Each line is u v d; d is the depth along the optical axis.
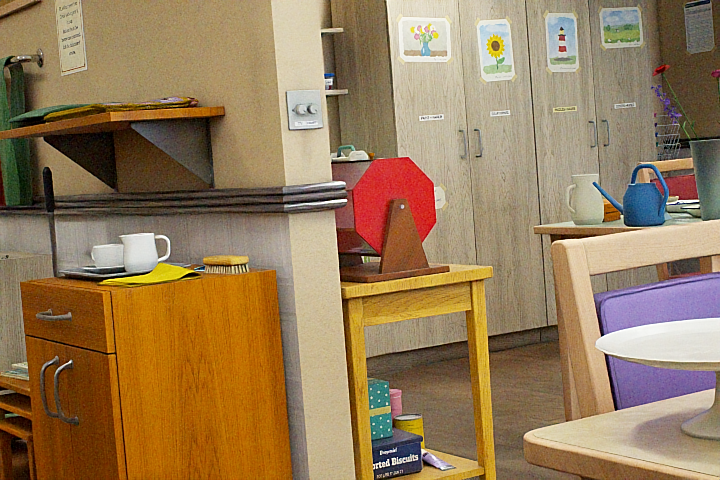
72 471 2.988
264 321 2.926
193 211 3.283
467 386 5.732
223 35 3.099
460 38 6.426
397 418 3.455
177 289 2.812
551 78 6.737
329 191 2.958
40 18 4.138
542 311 6.724
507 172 6.591
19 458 3.713
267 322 2.930
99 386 2.790
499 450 4.496
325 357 2.976
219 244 3.226
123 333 2.748
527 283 6.669
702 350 1.313
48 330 3.033
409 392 5.696
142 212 3.556
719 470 1.171
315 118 2.947
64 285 2.968
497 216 6.561
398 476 3.265
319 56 2.959
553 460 1.322
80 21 3.848
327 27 6.632
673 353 1.309
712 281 1.730
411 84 6.274
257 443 2.920
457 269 3.259
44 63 4.147
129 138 3.633
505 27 6.573
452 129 6.406
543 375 5.857
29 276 4.142
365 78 6.409
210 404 2.857
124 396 2.751
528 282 6.672
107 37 3.694
